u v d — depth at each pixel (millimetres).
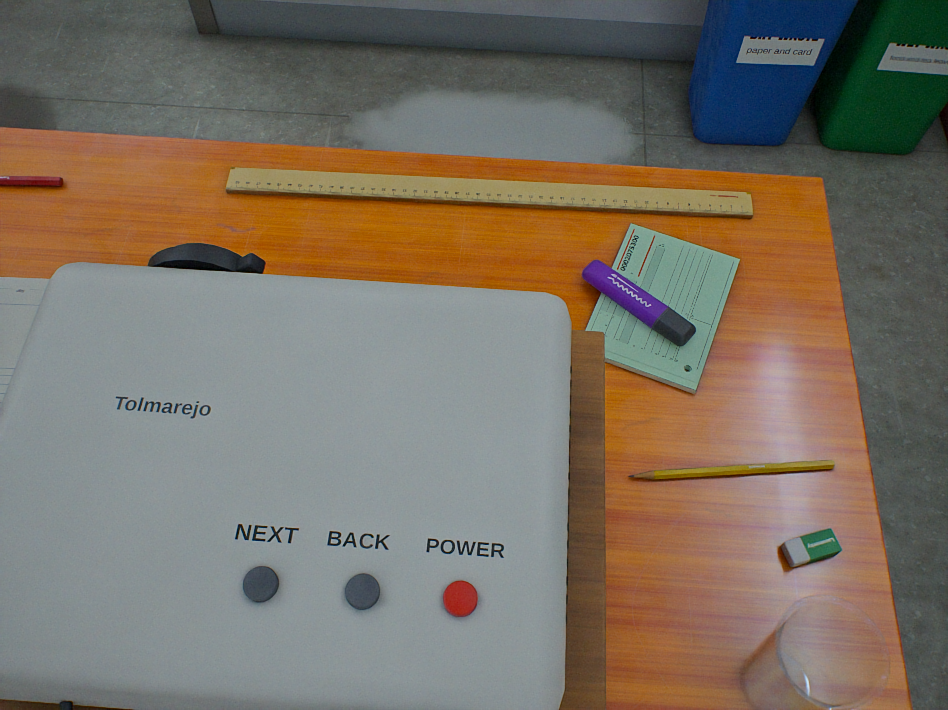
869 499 691
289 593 404
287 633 395
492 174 857
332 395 456
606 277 771
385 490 430
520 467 437
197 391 456
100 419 448
